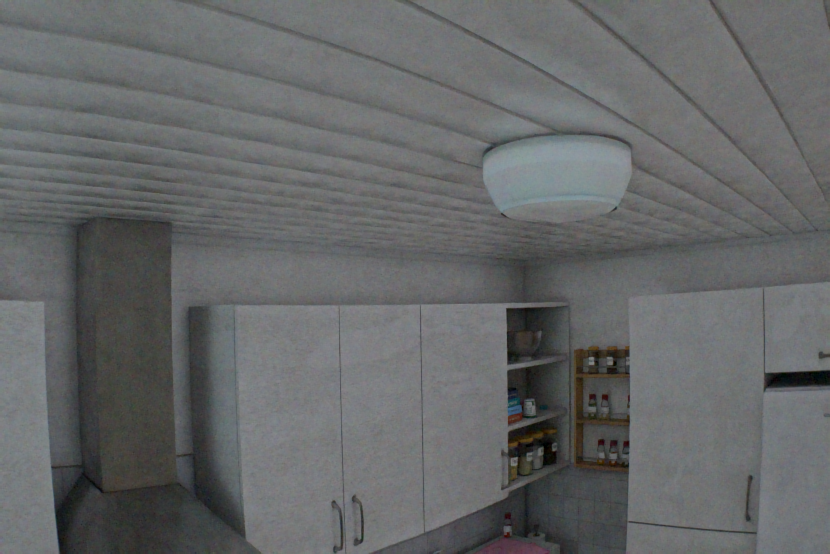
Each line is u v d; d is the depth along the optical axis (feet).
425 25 1.954
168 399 5.485
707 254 8.955
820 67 2.063
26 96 2.153
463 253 9.572
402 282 9.104
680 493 7.279
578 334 10.605
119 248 5.196
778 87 2.342
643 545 7.599
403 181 4.320
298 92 2.507
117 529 4.671
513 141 3.353
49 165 3.235
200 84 2.319
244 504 5.675
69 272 5.528
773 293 6.528
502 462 8.787
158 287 5.483
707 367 7.126
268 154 3.448
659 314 7.642
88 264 5.192
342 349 6.724
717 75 2.285
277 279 7.498
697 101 2.617
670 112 2.803
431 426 7.709
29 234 5.203
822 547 5.621
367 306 7.028
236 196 4.594
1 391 3.992
